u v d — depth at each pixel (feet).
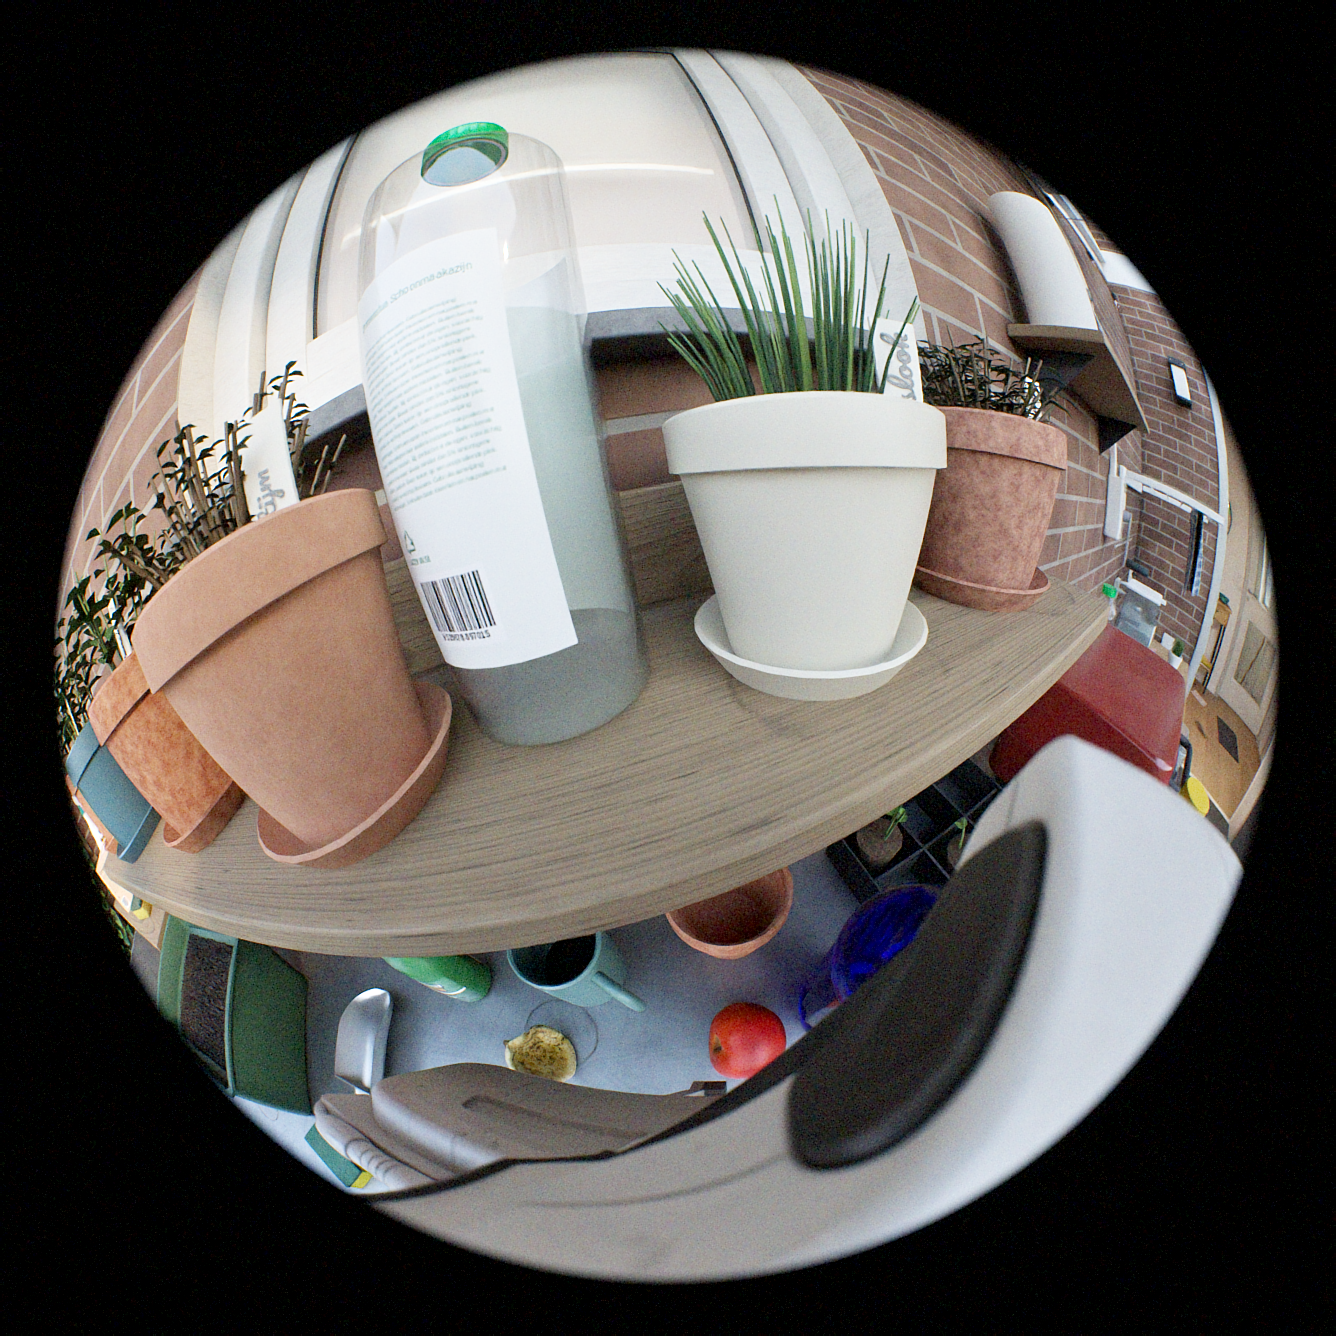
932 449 0.249
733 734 0.392
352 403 0.358
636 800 0.335
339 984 0.687
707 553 0.431
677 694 0.472
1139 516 2.122
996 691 0.354
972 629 0.482
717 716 0.422
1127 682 0.810
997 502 0.418
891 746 0.331
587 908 0.252
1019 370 0.733
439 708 0.452
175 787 0.204
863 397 0.220
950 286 0.541
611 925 0.275
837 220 0.513
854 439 0.239
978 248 0.420
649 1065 0.610
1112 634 1.106
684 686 0.485
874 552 0.311
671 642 0.597
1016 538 0.434
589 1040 0.681
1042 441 0.309
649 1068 0.602
